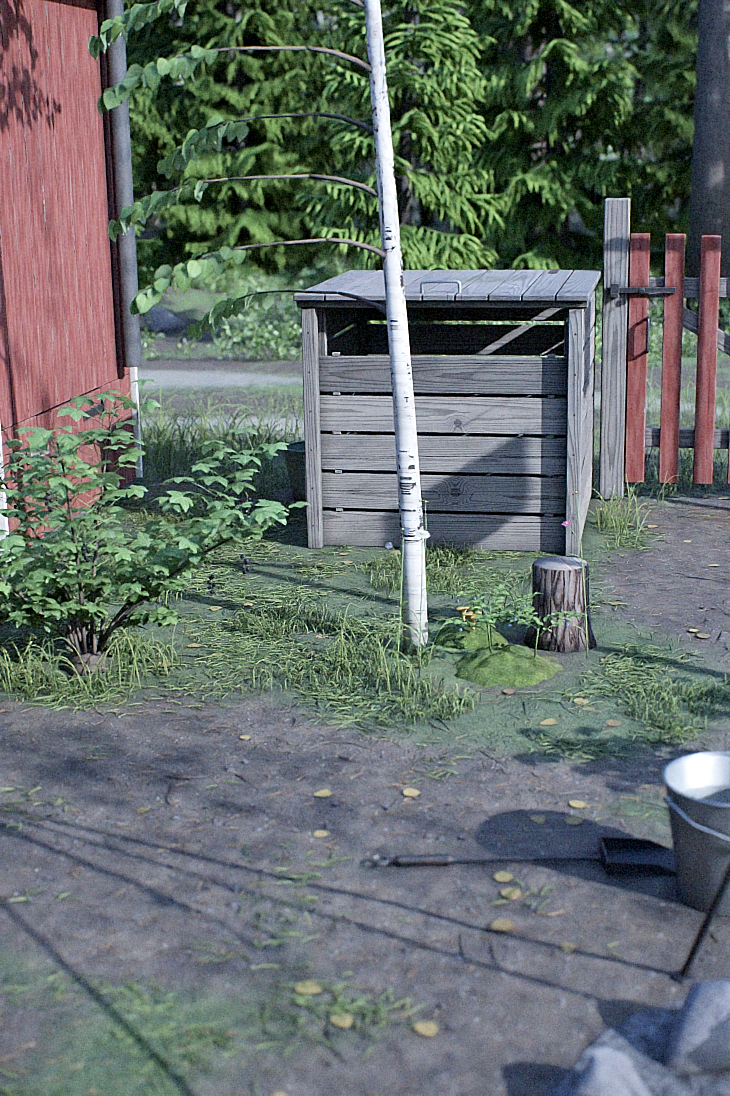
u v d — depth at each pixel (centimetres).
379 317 604.8
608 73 1408.1
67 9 553.0
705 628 445.1
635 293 580.1
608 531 550.5
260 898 291.4
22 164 519.6
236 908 287.8
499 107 1490.8
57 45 545.2
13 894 294.6
